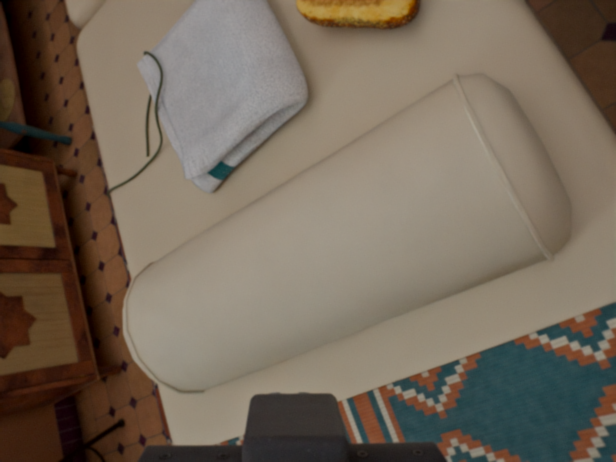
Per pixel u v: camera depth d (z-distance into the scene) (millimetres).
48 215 1904
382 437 501
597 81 1034
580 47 1058
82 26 948
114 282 1936
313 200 458
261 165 626
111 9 856
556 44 464
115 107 820
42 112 2393
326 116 575
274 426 140
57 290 1782
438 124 395
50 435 1879
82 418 1989
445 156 383
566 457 406
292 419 145
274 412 150
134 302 594
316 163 523
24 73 2546
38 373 1571
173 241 709
